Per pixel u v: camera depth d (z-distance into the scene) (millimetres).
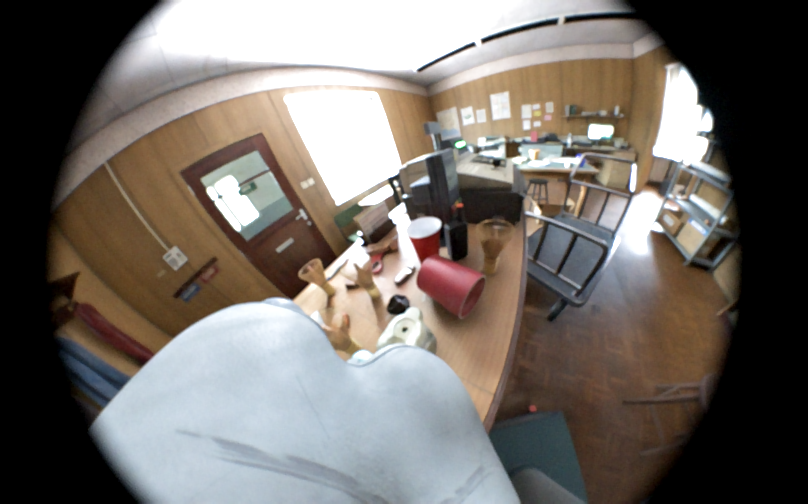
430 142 3438
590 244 761
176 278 738
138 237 440
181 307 776
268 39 488
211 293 1005
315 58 985
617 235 881
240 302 1240
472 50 1364
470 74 2103
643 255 589
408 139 2769
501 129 2632
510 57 1428
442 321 243
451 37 1060
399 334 164
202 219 867
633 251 679
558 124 1785
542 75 1345
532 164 1218
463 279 200
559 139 1941
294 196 1514
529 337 787
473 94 2414
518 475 206
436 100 2958
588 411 329
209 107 605
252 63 631
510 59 1458
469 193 376
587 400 367
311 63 1038
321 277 353
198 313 905
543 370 609
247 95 801
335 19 562
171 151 507
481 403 136
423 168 420
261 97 904
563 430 255
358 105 1881
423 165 413
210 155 779
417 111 2787
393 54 1339
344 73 1407
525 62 1346
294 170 1435
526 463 235
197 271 883
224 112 723
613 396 288
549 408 455
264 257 1394
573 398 419
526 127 2253
